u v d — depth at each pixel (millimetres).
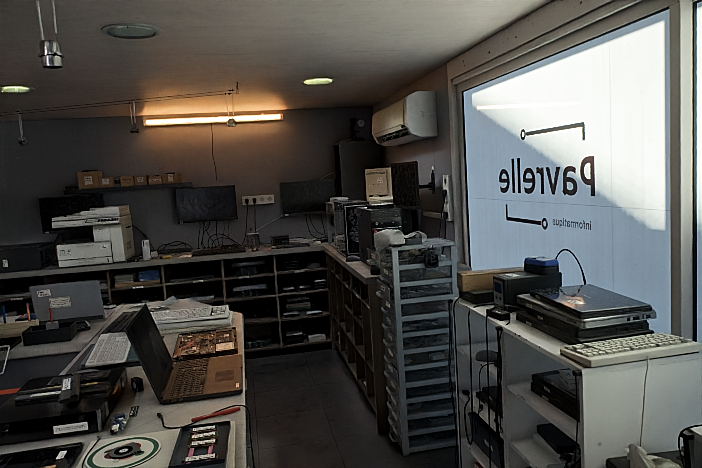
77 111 4571
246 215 5336
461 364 2589
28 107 4200
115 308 3098
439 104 3691
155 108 4689
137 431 1508
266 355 4965
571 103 2308
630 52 1943
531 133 2642
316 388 4152
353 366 4310
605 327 1774
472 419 2413
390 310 3190
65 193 4825
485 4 2298
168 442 1391
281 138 5334
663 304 1889
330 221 4929
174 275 4948
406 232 4305
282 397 4023
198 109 4924
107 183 4897
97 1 1957
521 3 2317
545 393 1911
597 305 1805
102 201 4983
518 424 2107
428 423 3181
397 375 3192
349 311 4144
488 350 2360
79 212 4955
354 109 5444
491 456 2376
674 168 1769
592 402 1601
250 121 5264
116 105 4384
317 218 5472
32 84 3342
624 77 1984
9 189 4918
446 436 3199
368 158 5180
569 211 2388
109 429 1532
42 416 1493
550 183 2516
